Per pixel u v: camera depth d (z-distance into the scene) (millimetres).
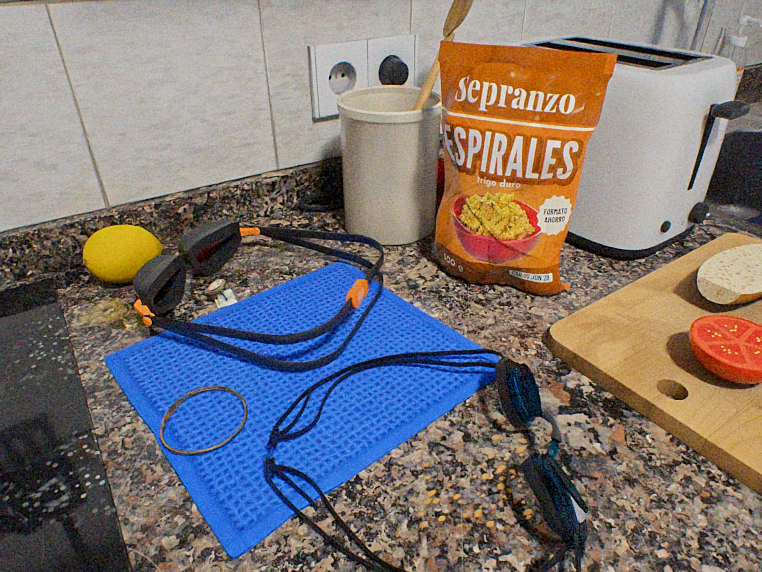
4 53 481
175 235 634
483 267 527
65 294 542
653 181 536
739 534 324
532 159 456
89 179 567
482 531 327
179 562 312
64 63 510
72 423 392
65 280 564
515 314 510
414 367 445
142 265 539
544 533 326
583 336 457
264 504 340
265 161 665
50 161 540
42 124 521
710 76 513
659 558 312
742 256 522
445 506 341
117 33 520
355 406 409
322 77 644
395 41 674
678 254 601
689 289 515
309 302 523
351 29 646
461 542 321
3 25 472
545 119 447
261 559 313
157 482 357
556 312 512
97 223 580
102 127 551
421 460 371
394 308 514
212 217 648
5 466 361
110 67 530
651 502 343
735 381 394
